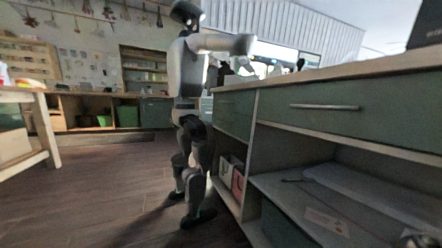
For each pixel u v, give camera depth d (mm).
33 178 1051
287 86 376
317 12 2489
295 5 2292
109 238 628
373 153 630
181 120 617
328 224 355
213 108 898
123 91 2615
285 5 2229
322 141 694
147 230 673
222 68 2597
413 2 2173
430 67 170
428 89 180
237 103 618
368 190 467
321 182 536
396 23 2734
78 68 2470
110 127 2474
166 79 2882
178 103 639
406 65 183
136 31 2652
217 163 1021
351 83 252
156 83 2992
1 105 1854
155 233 659
